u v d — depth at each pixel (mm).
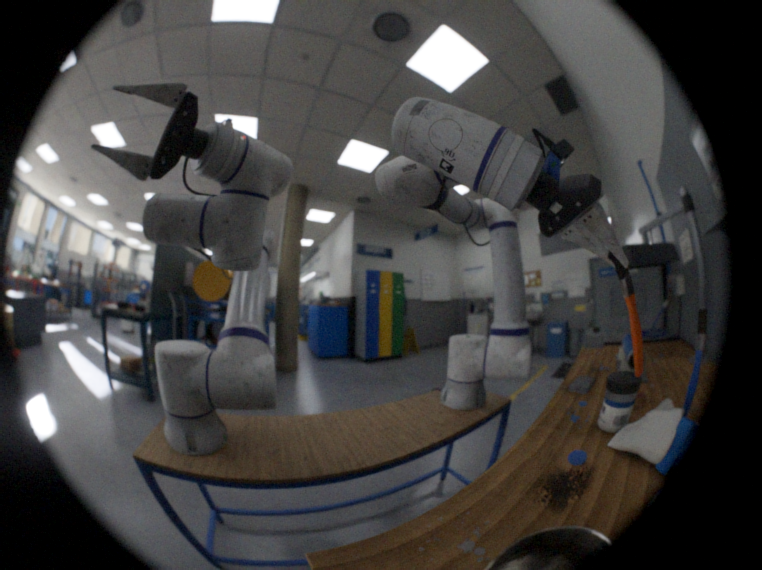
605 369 294
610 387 136
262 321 574
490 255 4733
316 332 3999
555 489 75
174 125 152
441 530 84
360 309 4005
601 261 695
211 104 1404
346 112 1895
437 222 5050
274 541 304
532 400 1515
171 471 174
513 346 578
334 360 3819
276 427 508
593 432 125
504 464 162
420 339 4853
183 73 855
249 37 789
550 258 3262
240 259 317
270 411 1626
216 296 2374
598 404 182
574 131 1351
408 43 1014
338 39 993
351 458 401
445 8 600
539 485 96
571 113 1131
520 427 1135
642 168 314
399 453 421
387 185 401
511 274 639
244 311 535
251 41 837
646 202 399
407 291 4851
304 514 528
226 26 587
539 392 1633
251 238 325
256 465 312
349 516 551
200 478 206
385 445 463
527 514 64
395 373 3089
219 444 330
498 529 62
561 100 1050
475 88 1367
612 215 1558
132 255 6375
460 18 659
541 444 170
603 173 1508
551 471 107
